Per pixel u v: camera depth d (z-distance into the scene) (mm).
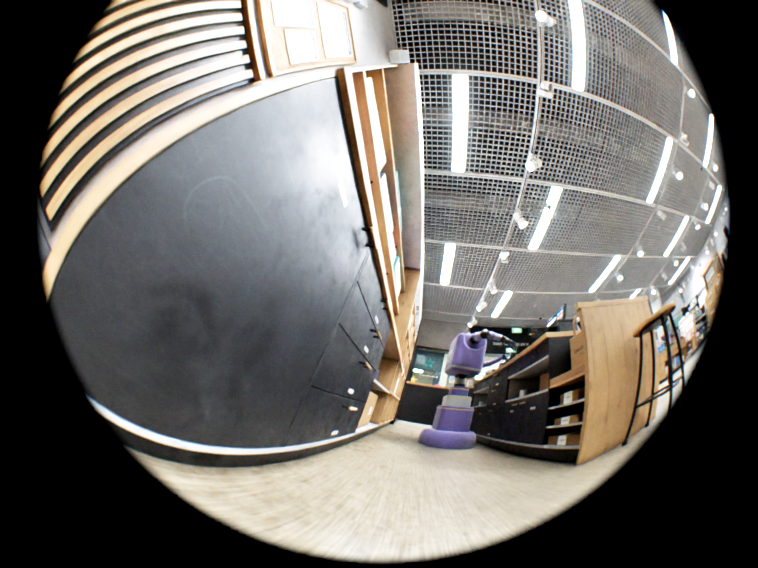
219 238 228
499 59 2331
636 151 1741
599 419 252
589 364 509
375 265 880
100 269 65
